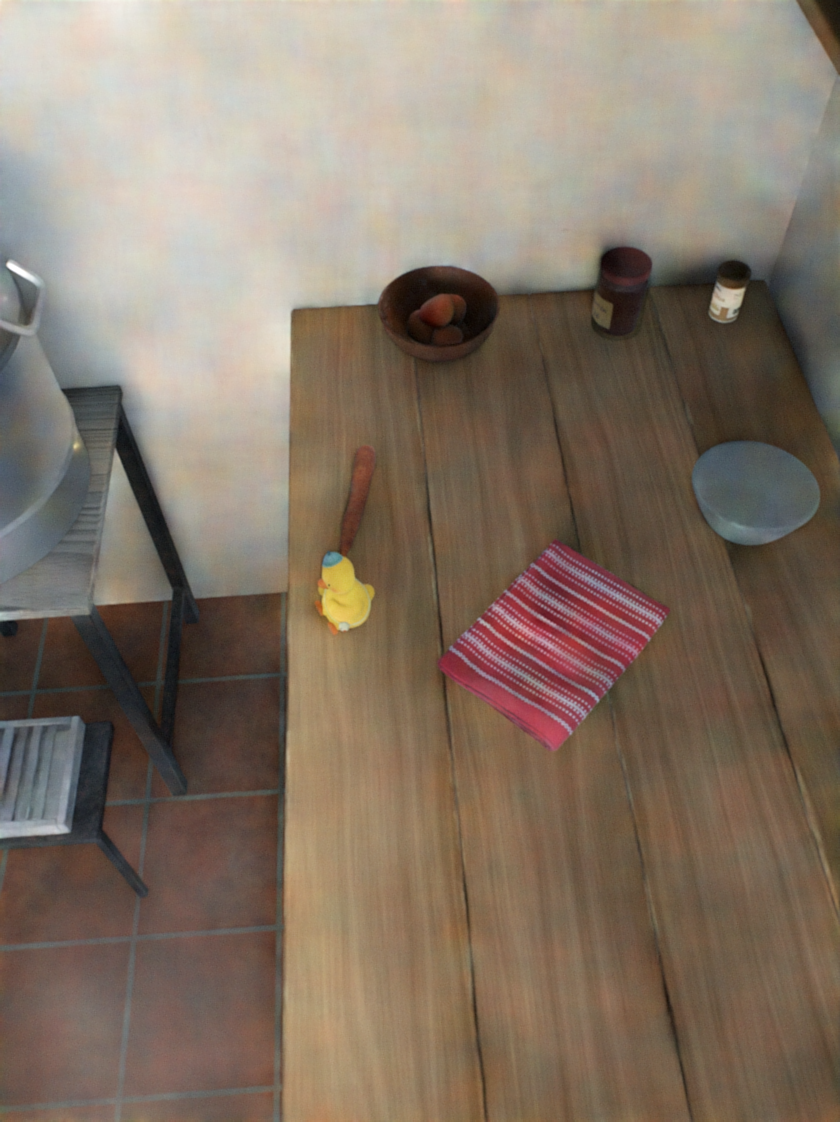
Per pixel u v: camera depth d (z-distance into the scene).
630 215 1.439
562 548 1.216
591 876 1.007
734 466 1.269
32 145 1.292
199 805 1.881
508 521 1.268
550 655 1.142
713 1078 0.900
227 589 2.132
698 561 1.226
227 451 1.784
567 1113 0.887
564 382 1.407
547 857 1.019
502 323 1.480
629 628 1.159
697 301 1.498
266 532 1.981
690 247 1.492
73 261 1.439
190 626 2.109
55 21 1.169
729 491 1.274
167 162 1.324
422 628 1.179
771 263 1.526
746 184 1.410
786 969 0.952
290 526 1.273
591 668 1.131
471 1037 0.924
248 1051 1.636
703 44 1.243
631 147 1.351
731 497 1.271
